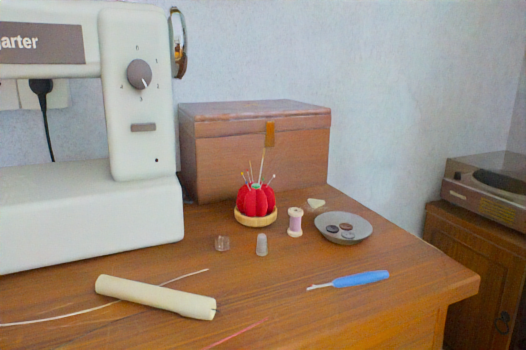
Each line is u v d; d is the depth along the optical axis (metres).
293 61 0.845
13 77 0.382
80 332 0.302
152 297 0.324
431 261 0.416
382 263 0.412
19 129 0.645
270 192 0.510
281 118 0.610
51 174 0.463
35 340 0.293
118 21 0.392
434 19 1.000
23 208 0.362
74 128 0.682
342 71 0.910
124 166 0.431
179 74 0.464
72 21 0.381
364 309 0.333
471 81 1.128
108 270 0.394
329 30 0.866
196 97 0.768
